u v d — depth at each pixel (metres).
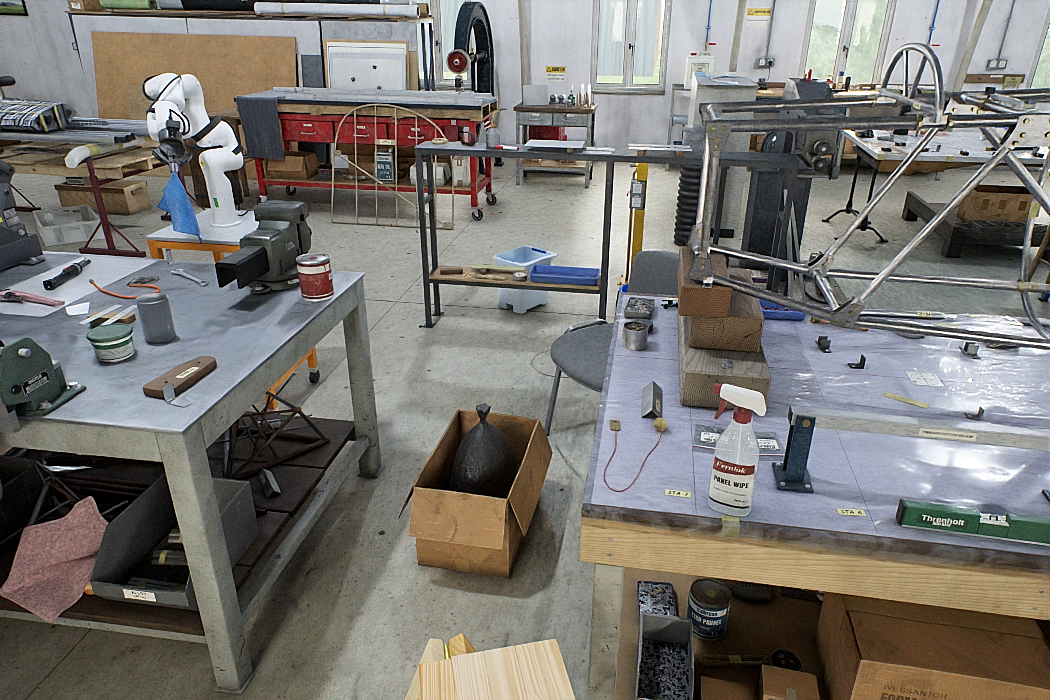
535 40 8.858
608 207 3.875
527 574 2.464
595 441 1.643
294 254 2.571
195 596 2.004
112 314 2.233
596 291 4.089
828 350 2.081
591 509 1.421
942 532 1.371
